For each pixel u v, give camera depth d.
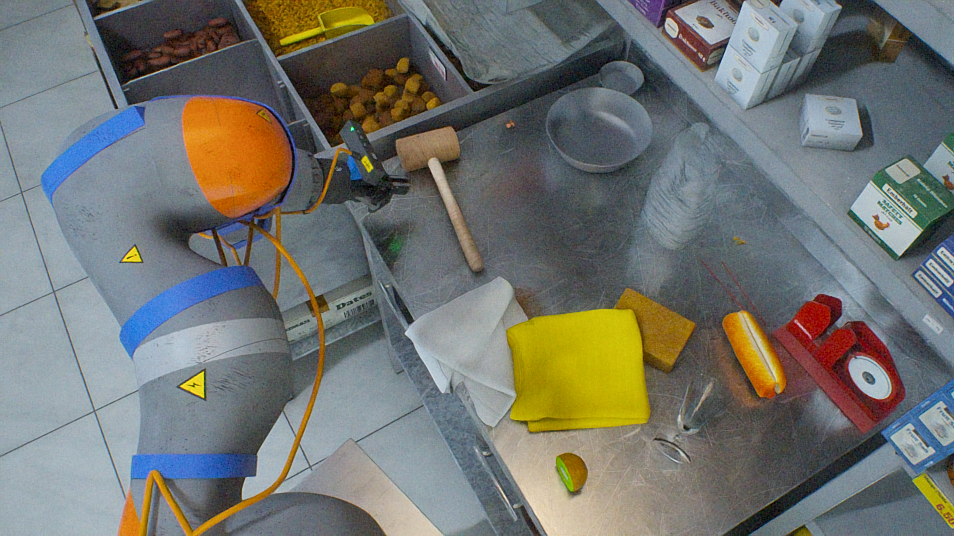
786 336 1.215
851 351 1.120
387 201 1.249
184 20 1.668
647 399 1.143
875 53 0.936
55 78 2.688
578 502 1.071
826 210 0.818
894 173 0.743
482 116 1.493
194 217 0.695
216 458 0.608
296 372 2.089
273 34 1.625
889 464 0.901
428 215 1.340
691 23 0.911
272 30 1.630
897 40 0.905
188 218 0.694
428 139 1.352
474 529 1.870
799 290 1.269
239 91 1.600
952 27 0.593
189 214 0.690
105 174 0.657
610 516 1.061
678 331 1.183
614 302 1.250
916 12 0.617
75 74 2.699
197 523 0.588
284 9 1.686
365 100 1.602
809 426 1.139
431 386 1.858
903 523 1.120
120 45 1.634
